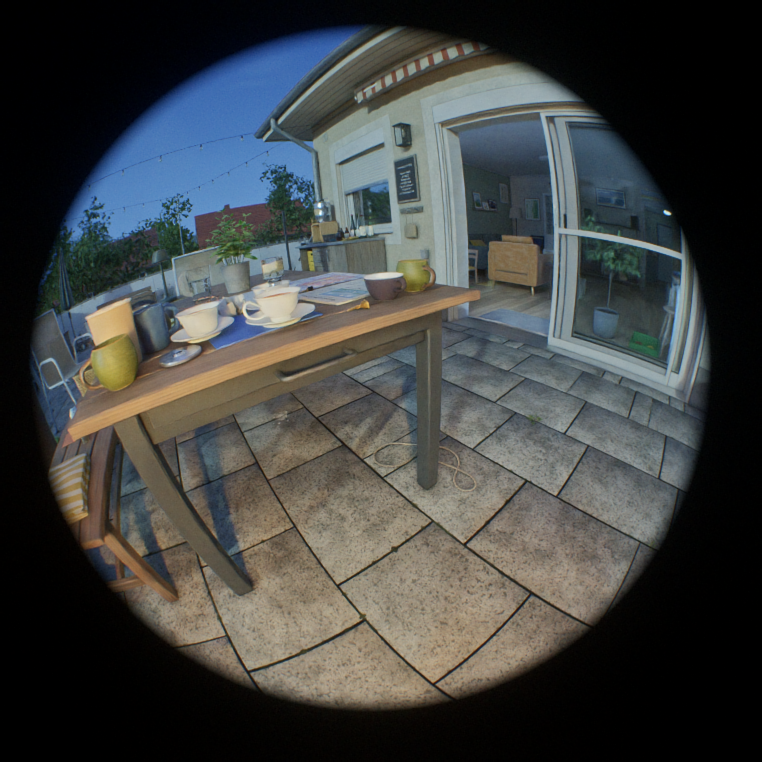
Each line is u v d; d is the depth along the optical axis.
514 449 1.206
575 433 1.216
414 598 0.682
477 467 1.147
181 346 0.553
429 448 0.980
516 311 3.122
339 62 1.825
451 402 1.617
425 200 2.598
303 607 0.669
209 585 0.702
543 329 2.524
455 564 0.769
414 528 0.922
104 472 0.578
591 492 0.884
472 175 5.491
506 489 1.013
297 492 1.118
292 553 0.854
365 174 3.246
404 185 2.699
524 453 1.171
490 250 4.022
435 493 1.056
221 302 0.701
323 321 0.584
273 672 0.448
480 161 5.081
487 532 0.858
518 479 1.045
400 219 2.965
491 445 1.256
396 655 0.515
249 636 0.554
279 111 2.891
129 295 5.190
